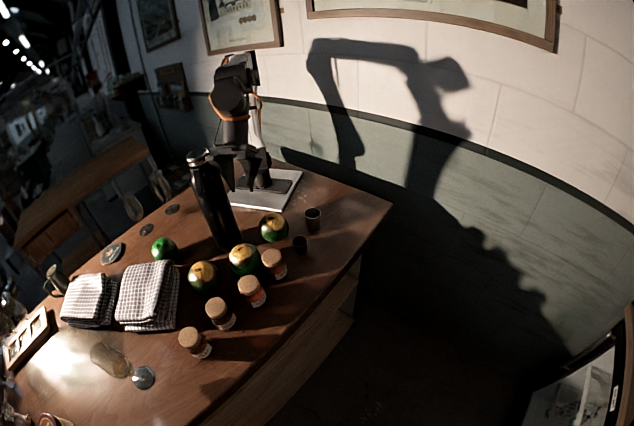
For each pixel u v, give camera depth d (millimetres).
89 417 278
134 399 344
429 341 1227
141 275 523
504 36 377
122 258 659
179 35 1191
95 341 437
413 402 974
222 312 444
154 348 444
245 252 554
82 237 2189
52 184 3613
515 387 843
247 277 504
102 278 511
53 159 5165
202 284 514
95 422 274
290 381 1043
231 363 427
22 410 193
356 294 1116
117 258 659
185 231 733
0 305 988
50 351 380
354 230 679
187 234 722
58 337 422
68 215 958
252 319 504
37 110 7891
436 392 986
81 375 356
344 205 761
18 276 1697
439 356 1143
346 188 825
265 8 761
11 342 331
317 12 653
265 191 826
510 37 358
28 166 2998
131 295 481
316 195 810
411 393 1015
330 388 1108
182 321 501
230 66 468
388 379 1102
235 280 585
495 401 831
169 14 1120
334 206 762
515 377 891
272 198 800
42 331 403
